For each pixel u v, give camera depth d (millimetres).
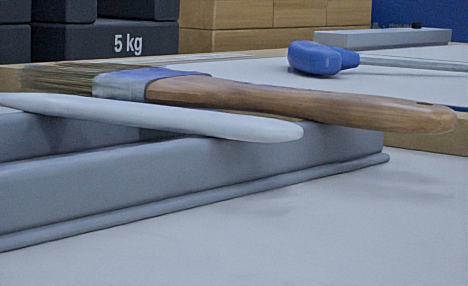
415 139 555
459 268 332
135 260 327
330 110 462
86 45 887
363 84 663
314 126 469
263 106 484
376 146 513
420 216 402
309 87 633
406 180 473
